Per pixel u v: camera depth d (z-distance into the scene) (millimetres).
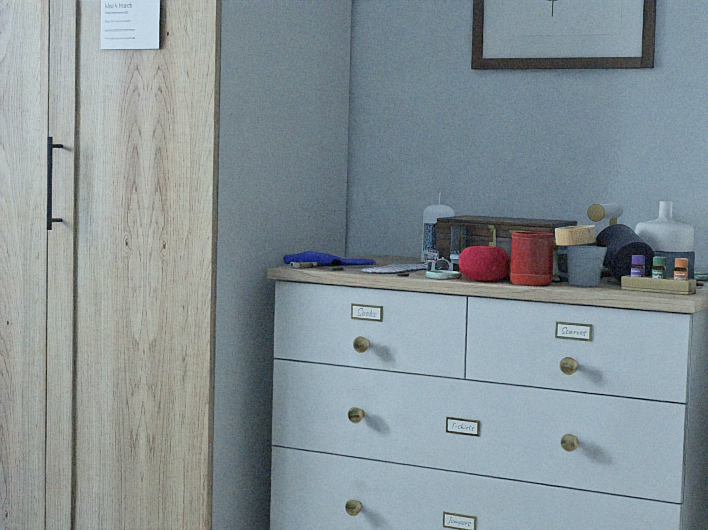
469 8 3235
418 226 3331
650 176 3064
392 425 2851
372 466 2878
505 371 2728
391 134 3348
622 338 2615
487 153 3238
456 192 3280
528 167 3194
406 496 2846
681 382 2569
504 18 3185
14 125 3120
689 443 2607
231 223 2947
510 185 3217
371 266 3035
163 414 2983
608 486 2647
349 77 3366
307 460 2949
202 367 2919
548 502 2705
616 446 2634
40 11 3056
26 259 3119
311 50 3197
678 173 3036
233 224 2954
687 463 2603
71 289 3066
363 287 2869
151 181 2958
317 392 2927
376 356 2857
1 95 3132
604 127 3105
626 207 3094
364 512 2894
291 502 2974
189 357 2933
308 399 2938
